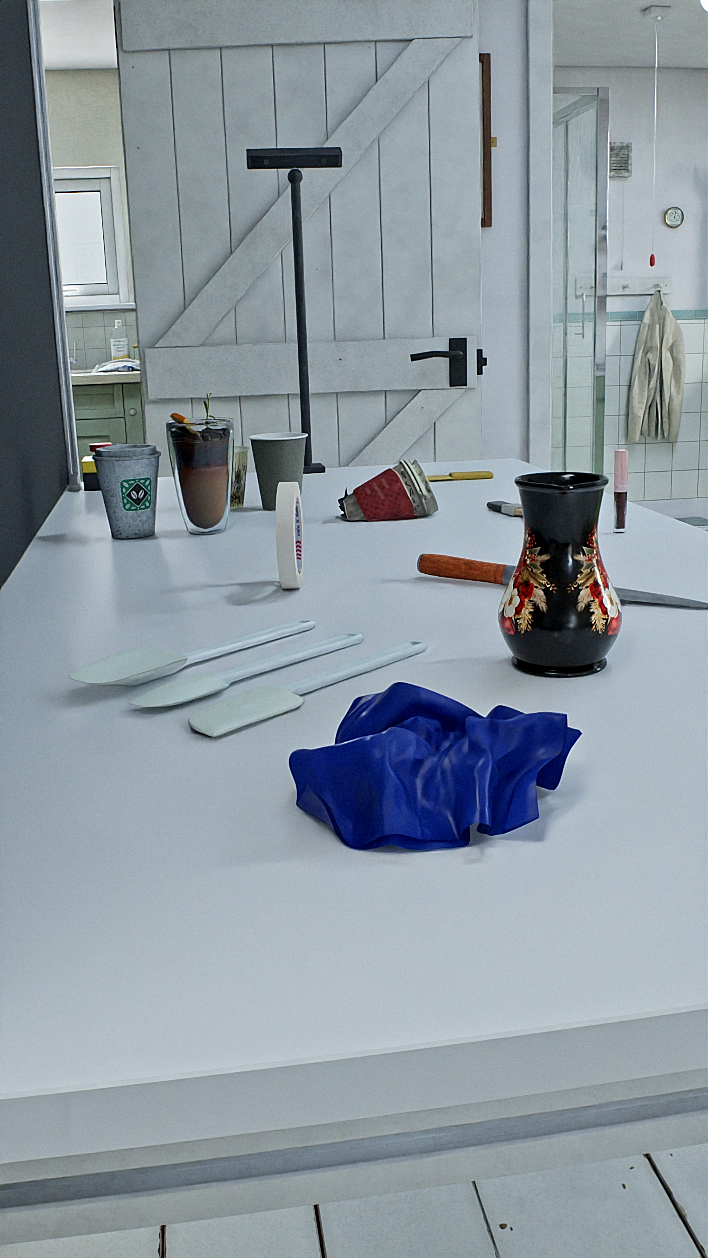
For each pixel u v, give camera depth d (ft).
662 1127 1.541
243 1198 1.460
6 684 2.919
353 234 8.371
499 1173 1.516
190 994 1.526
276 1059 1.383
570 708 2.593
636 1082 1.512
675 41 15.512
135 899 1.790
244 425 8.754
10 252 4.866
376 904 1.750
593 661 2.818
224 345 8.534
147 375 8.589
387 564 4.197
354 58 8.035
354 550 4.476
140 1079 1.354
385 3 7.881
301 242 6.532
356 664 2.904
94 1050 1.410
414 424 8.705
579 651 2.767
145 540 4.853
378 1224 4.451
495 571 3.774
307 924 1.698
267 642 3.223
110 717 2.643
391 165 8.238
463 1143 1.508
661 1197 4.524
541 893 1.764
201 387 8.616
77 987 1.550
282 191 8.285
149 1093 1.357
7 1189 1.442
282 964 1.593
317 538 4.754
